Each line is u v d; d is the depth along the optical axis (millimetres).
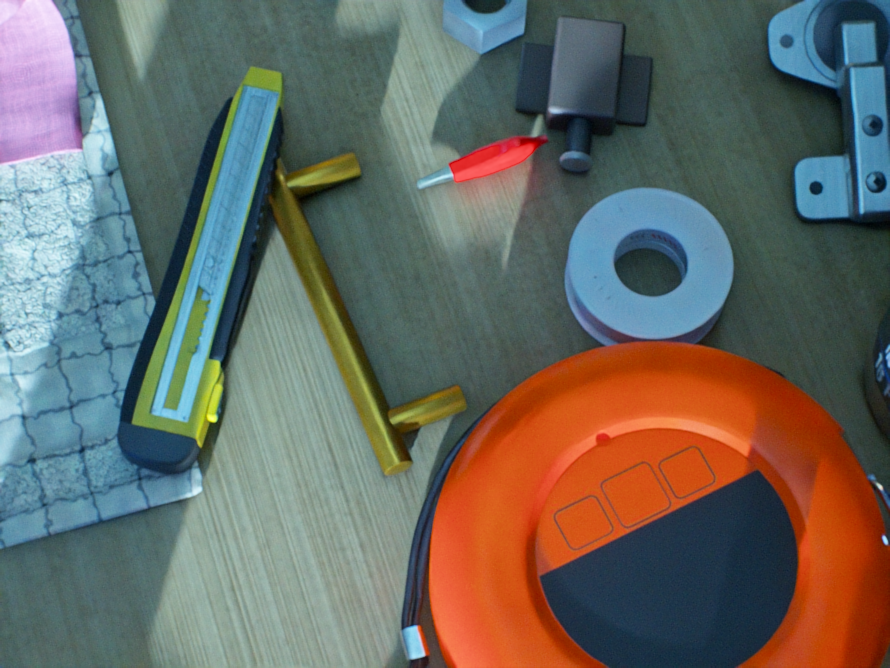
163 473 698
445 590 654
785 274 733
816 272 734
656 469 668
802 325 726
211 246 713
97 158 742
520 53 765
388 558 693
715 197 744
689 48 766
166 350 699
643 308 709
